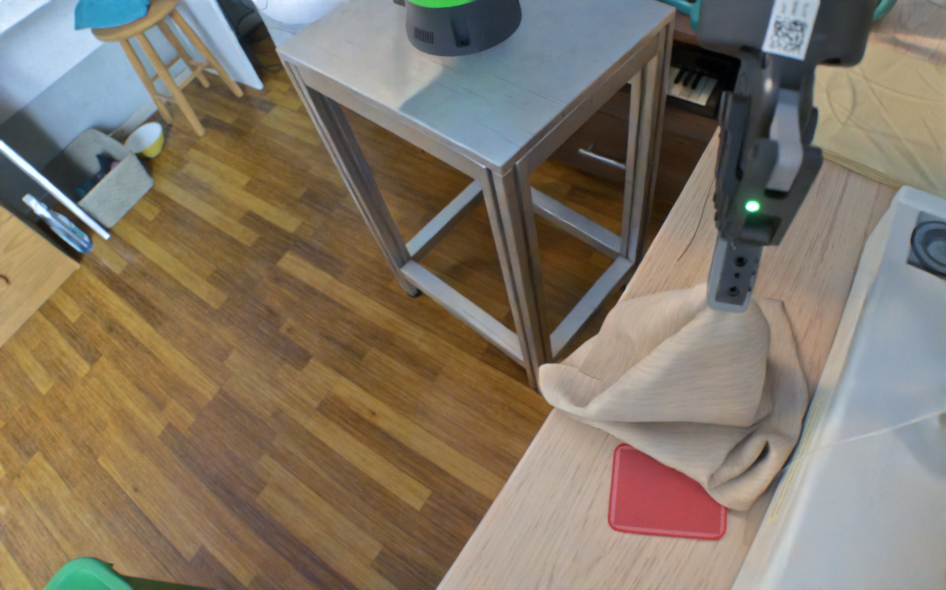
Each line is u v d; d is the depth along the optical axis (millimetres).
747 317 283
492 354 1226
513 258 712
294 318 1353
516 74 631
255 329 1354
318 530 1076
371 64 686
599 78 614
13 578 1097
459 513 1059
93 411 1299
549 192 1439
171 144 1818
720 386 311
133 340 1397
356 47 713
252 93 1888
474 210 1444
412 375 1228
